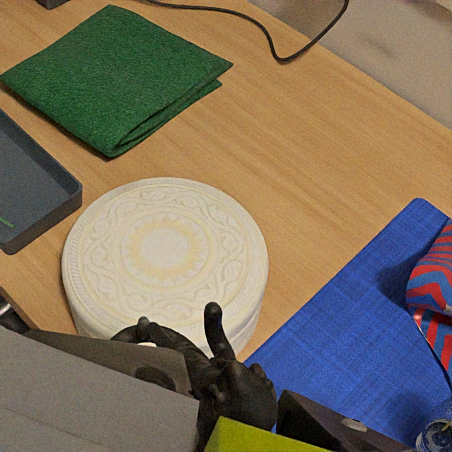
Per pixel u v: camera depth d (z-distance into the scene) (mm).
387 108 569
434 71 542
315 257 470
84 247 395
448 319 442
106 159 512
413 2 513
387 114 565
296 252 472
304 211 494
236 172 512
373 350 427
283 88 574
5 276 443
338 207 499
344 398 406
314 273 462
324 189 508
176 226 406
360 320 440
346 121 555
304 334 432
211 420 154
